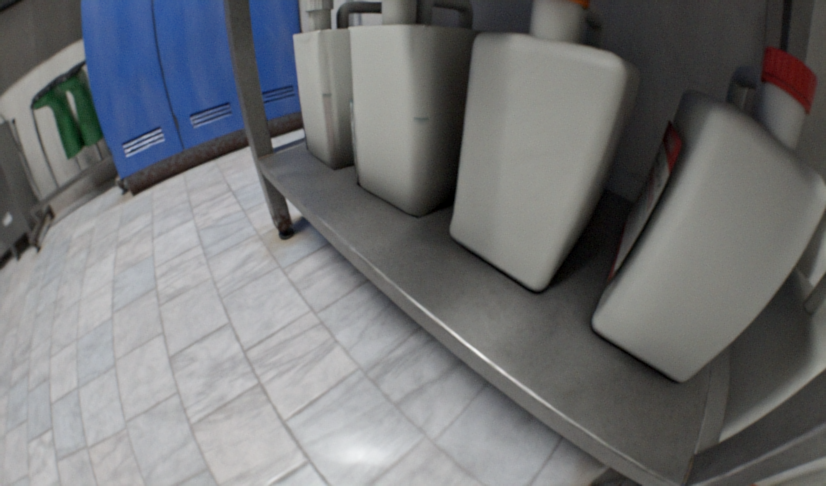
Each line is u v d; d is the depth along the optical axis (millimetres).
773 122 62
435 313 247
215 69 830
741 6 120
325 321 475
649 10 265
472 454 302
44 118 486
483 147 232
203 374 363
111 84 546
